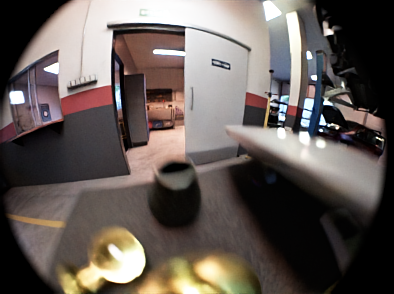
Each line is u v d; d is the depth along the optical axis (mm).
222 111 1492
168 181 93
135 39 1381
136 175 1449
